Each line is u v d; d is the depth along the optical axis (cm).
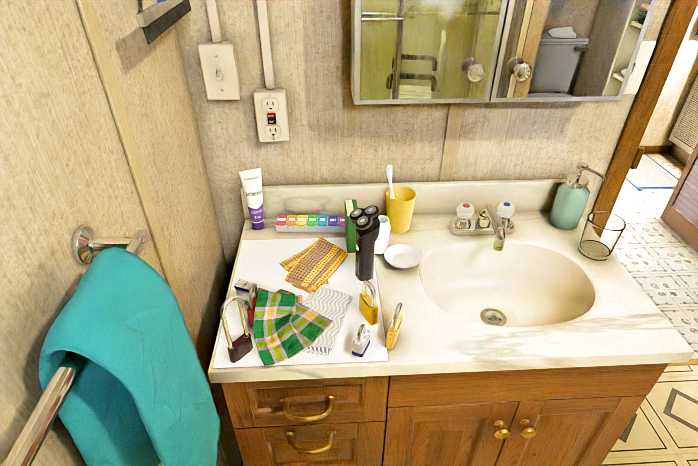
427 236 112.4
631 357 83.8
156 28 64.9
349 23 94.2
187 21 92.2
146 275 50.0
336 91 102.5
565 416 100.1
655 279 222.0
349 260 104.3
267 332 84.9
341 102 104.1
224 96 97.8
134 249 53.5
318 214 118.6
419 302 93.7
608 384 92.5
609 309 92.4
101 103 60.9
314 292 95.0
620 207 274.8
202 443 59.3
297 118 105.8
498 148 113.4
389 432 98.7
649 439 155.4
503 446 105.0
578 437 104.8
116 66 65.6
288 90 101.8
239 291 89.0
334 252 103.4
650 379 92.2
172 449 51.9
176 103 91.3
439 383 89.0
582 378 90.7
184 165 95.2
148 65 77.4
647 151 333.5
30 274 45.6
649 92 105.6
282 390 88.5
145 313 47.8
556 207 113.7
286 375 81.3
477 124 109.2
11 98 43.6
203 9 91.1
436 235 112.8
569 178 110.0
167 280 82.5
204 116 104.3
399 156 113.2
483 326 88.5
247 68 98.4
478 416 96.9
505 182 116.4
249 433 95.8
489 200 119.0
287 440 98.3
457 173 117.0
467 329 87.9
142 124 74.2
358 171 115.0
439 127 109.1
